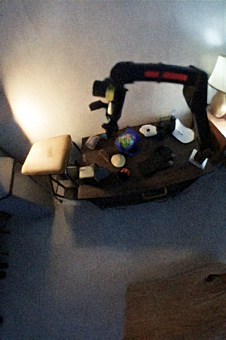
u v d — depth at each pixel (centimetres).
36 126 81.7
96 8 24.4
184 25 20.0
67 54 43.4
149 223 66.0
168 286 19.8
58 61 46.2
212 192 52.6
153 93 56.4
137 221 71.0
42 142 77.4
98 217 85.0
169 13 18.3
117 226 74.2
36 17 26.3
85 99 64.1
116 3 21.3
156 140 53.8
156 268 39.2
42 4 21.3
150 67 20.1
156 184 39.7
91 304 30.3
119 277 43.9
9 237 89.8
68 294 39.5
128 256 54.2
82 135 88.3
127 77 24.8
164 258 42.0
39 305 29.9
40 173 60.1
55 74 51.8
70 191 107.4
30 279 51.7
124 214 79.1
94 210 90.6
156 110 65.5
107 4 22.3
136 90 56.7
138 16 24.6
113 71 25.0
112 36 35.1
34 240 83.3
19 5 19.0
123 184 45.8
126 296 24.2
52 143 71.2
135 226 68.9
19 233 91.9
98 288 40.7
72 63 47.3
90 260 60.2
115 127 33.9
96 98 63.3
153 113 67.8
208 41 19.7
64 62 46.7
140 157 51.4
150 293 19.9
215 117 39.8
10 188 61.1
